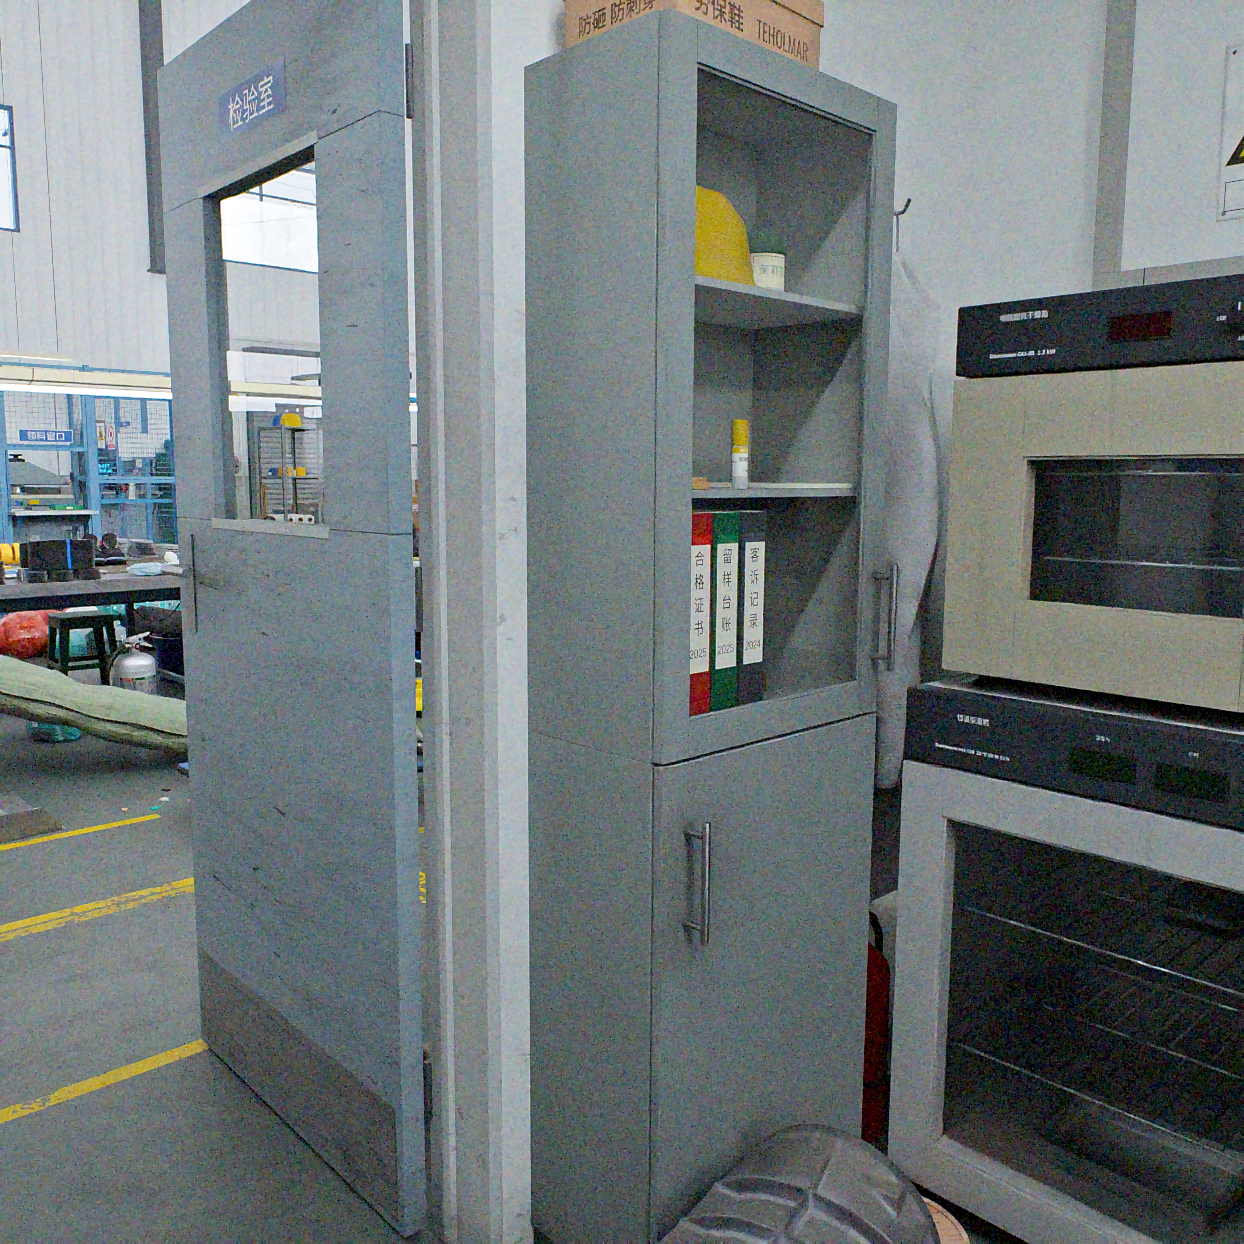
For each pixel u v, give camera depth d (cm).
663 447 136.8
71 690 434.6
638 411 139.3
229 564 204.7
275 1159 197.2
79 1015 249.2
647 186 134.9
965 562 170.4
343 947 182.6
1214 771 142.8
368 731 170.2
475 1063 164.9
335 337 167.8
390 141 154.9
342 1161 189.3
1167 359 146.7
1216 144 195.1
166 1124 207.6
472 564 154.7
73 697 433.3
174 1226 179.4
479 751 157.3
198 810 226.9
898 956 180.8
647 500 139.4
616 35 136.6
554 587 154.5
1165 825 147.6
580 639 151.3
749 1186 145.8
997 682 180.1
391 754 165.5
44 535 1323.7
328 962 187.3
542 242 150.2
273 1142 202.2
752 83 141.6
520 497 156.8
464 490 154.6
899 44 209.9
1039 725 160.0
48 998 257.2
